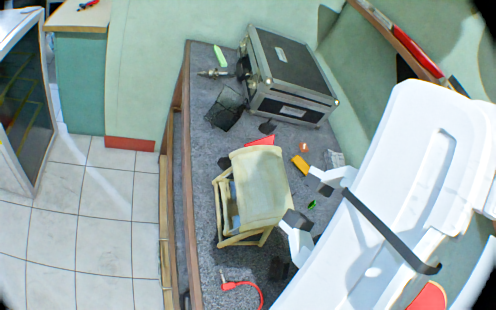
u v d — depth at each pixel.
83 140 1.361
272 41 0.867
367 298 0.097
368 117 0.768
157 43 0.934
